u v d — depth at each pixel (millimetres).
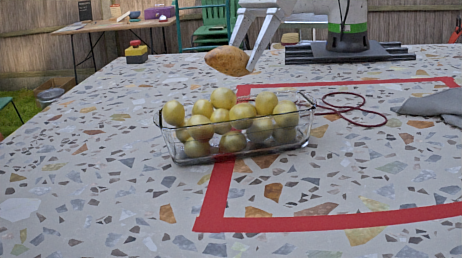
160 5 3872
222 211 560
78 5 3624
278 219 540
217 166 693
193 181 644
